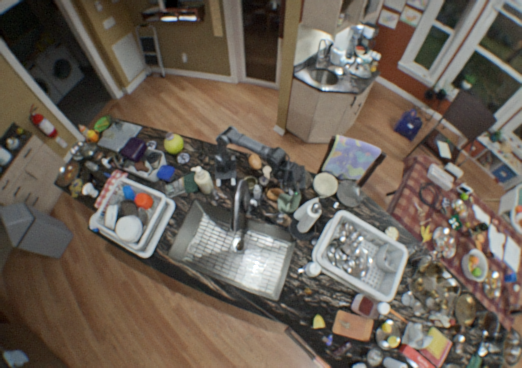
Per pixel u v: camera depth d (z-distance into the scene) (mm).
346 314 943
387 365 777
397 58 2809
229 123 2801
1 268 1759
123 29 2580
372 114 2902
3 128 1547
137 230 1024
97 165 1381
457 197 1429
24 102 1712
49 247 1736
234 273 1313
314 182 1233
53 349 1414
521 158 2048
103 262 1920
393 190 2297
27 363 999
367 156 1382
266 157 868
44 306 1623
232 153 1445
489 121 1618
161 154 1352
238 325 1682
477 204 1386
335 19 1258
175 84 3277
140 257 1109
